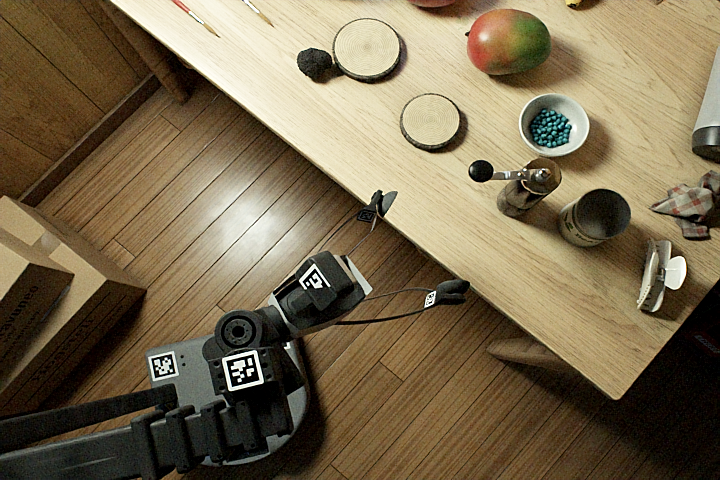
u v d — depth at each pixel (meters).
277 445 1.413
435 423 1.570
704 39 0.957
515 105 0.939
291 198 1.677
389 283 1.634
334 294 0.608
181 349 1.449
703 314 1.476
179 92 1.662
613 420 1.568
